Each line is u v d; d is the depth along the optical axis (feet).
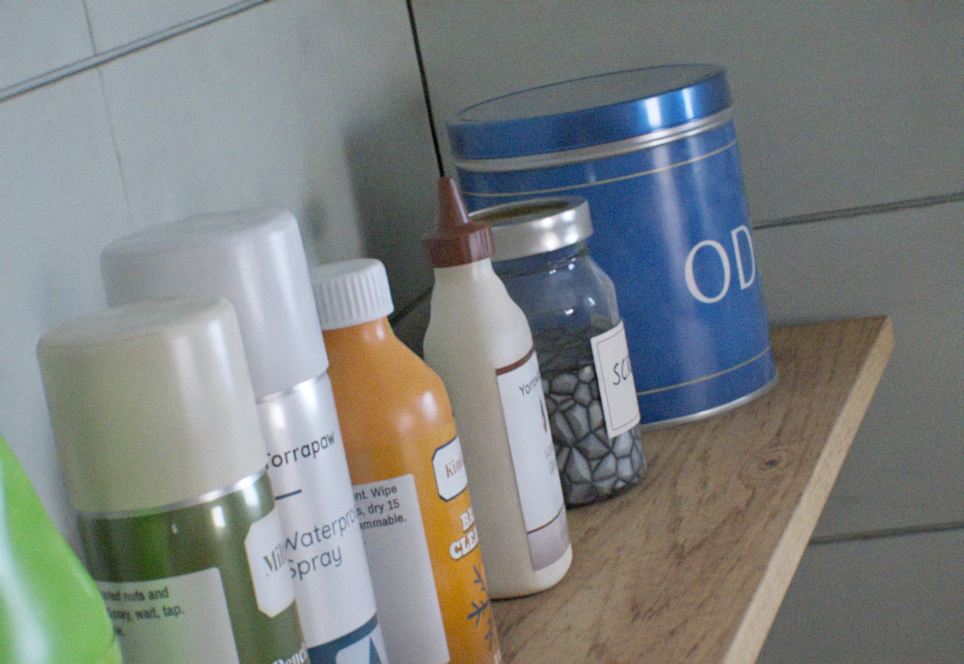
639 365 4.366
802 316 4.987
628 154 4.304
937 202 4.893
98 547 2.548
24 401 3.311
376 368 3.109
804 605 5.116
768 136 4.923
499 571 3.610
